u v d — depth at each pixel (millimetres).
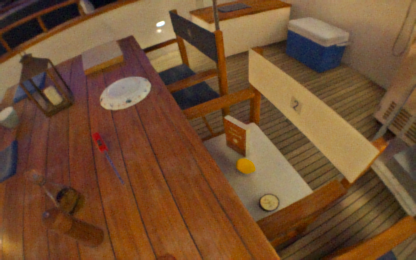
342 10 1729
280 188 792
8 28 1385
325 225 1072
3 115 801
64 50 1834
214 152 942
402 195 955
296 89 594
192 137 641
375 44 1606
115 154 634
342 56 2026
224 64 1001
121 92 806
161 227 473
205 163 575
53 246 454
